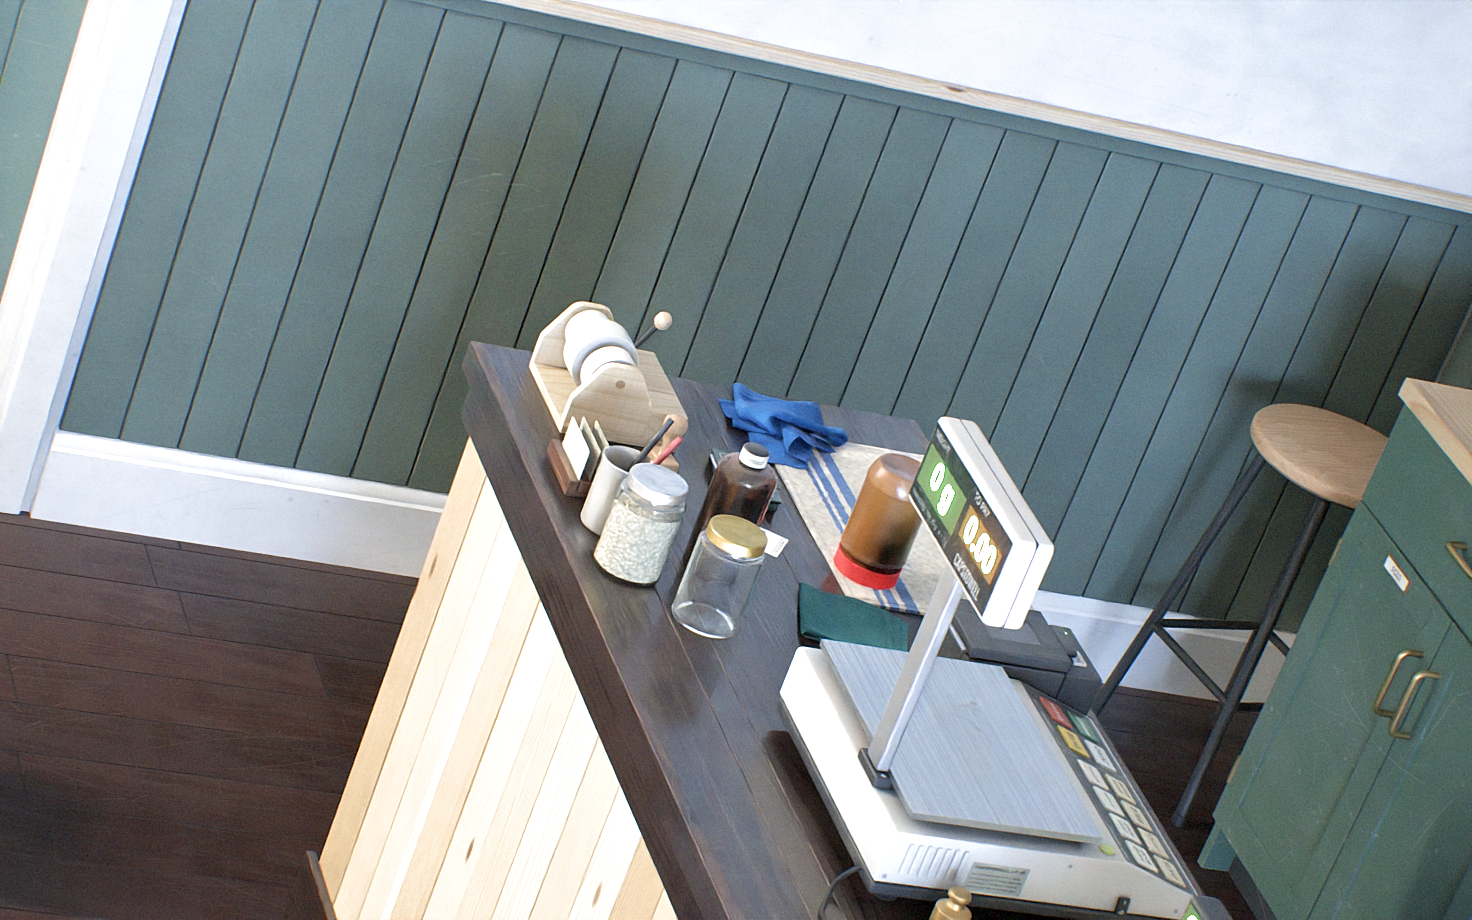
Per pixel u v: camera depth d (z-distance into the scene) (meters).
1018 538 4.135
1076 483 6.879
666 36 6.199
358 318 6.331
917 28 6.345
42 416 6.260
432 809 5.204
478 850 5.034
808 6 6.272
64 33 6.066
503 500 5.098
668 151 6.326
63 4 6.041
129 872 5.601
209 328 6.269
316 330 6.321
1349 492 6.530
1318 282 6.797
